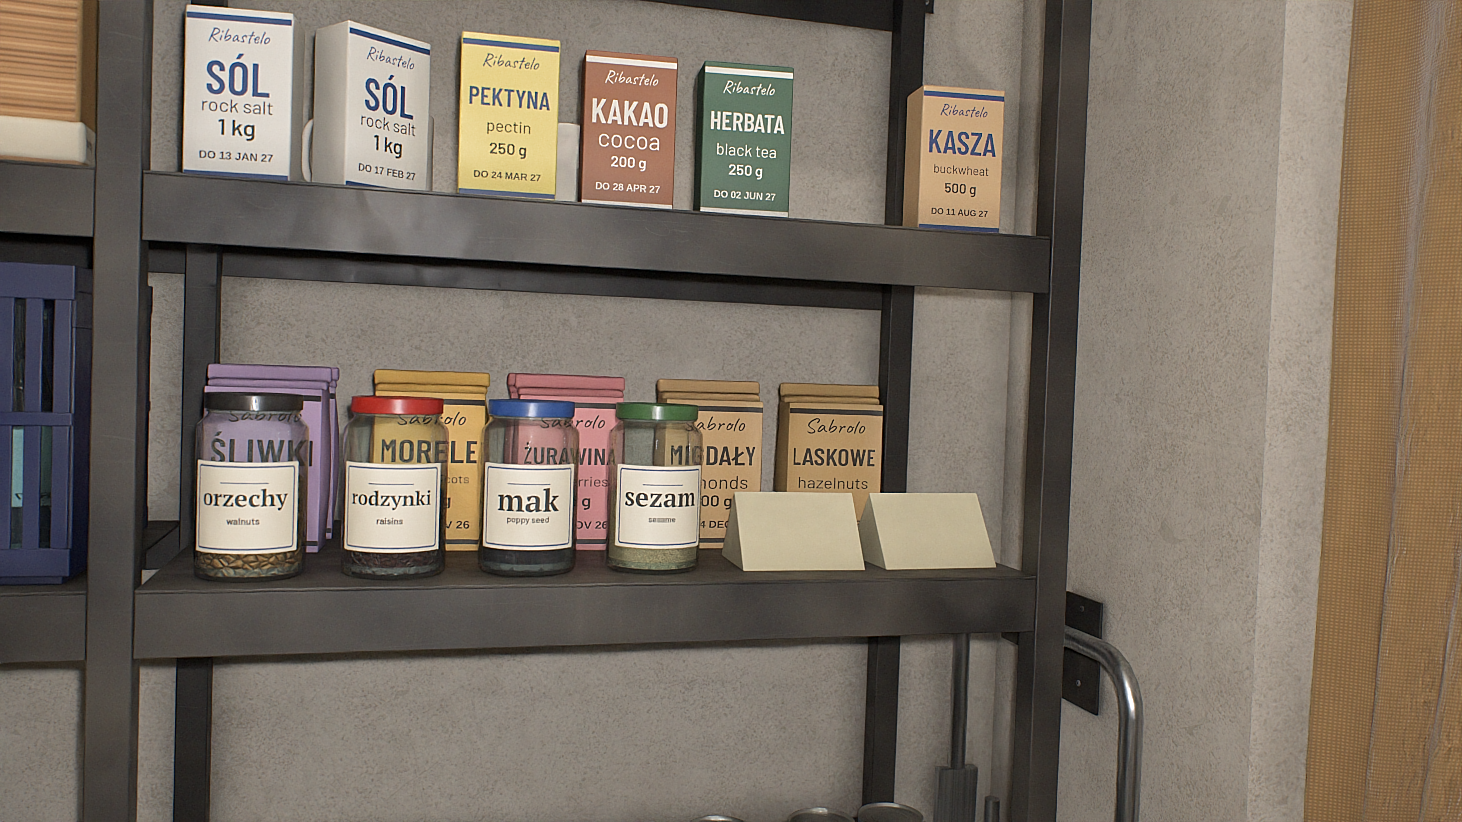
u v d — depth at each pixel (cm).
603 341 152.2
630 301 153.0
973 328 166.8
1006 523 167.8
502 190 108.3
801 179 158.8
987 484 168.3
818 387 137.2
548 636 106.8
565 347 150.8
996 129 122.0
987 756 170.0
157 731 139.2
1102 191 146.7
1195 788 126.7
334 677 144.5
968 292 166.3
